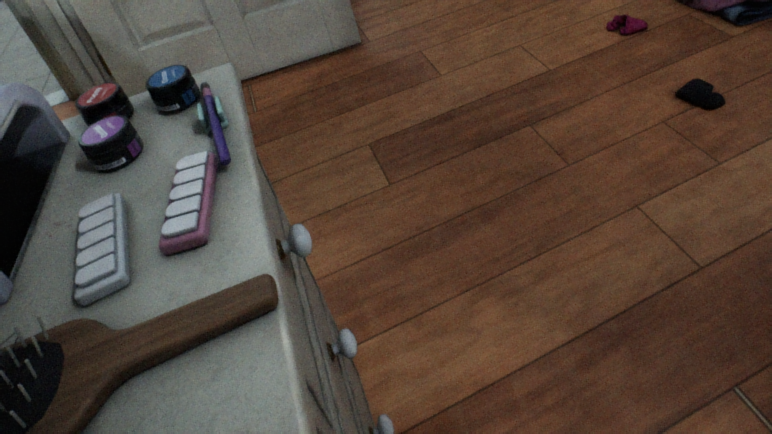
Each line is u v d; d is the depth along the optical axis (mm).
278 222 586
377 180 1474
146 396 293
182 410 283
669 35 1807
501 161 1453
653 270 1112
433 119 1653
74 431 278
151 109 541
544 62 1802
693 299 1047
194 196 396
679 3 1965
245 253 365
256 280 329
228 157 432
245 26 1925
